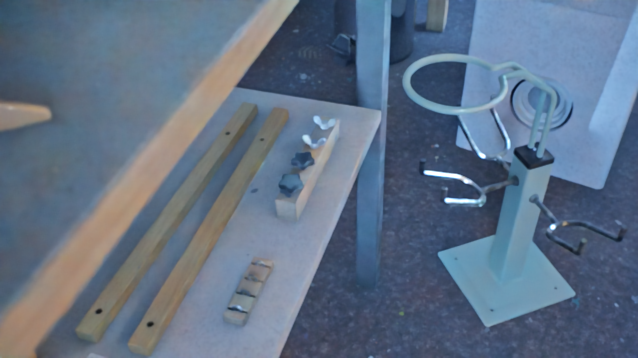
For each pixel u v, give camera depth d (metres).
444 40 1.948
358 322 1.201
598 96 1.322
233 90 0.997
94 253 0.261
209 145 0.898
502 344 1.165
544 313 1.215
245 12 0.369
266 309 0.694
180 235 0.773
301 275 0.728
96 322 0.663
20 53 0.337
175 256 0.749
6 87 0.314
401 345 1.164
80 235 0.249
